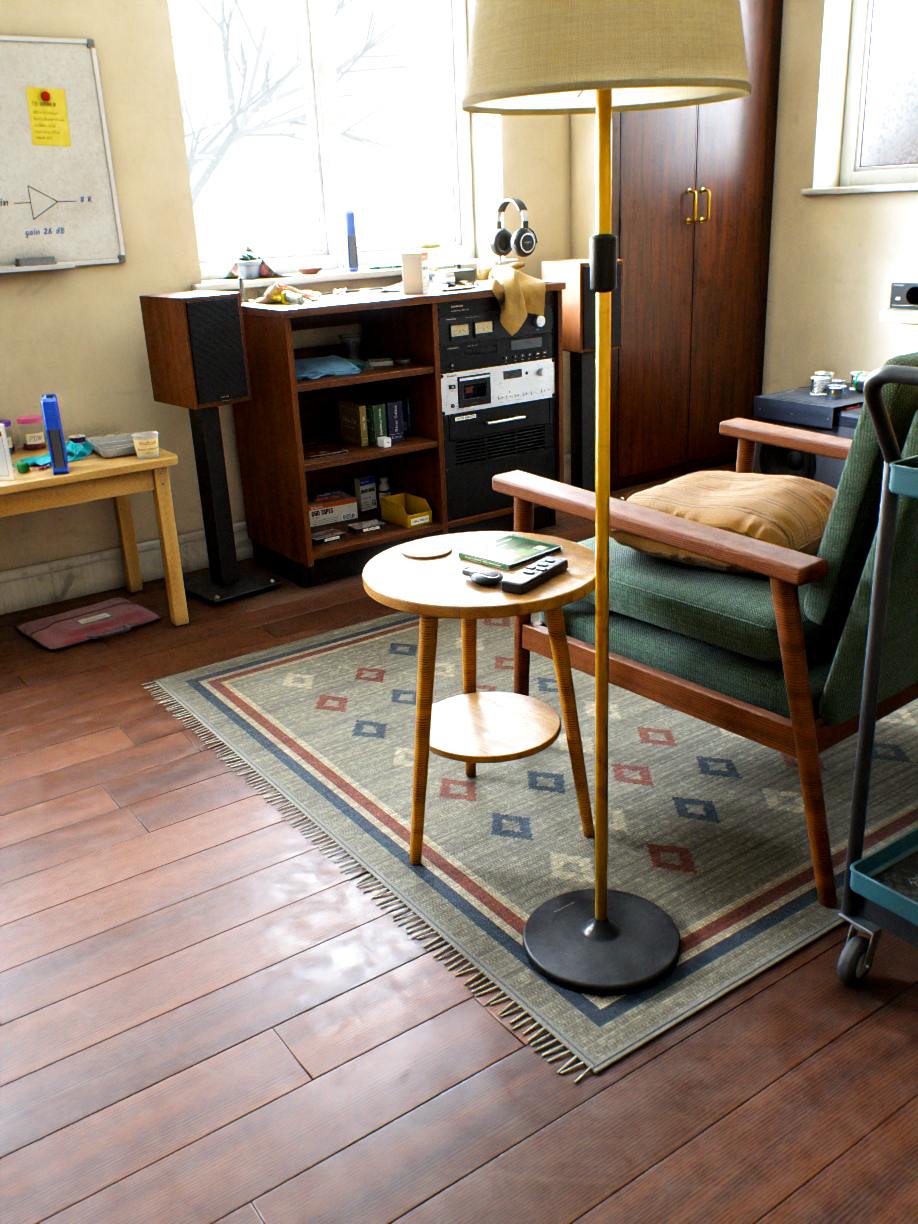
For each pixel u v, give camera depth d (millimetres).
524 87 1170
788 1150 1343
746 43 4185
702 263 4359
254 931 1799
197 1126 1418
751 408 4759
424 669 1848
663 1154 1345
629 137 3981
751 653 1859
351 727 2482
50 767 2375
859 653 1681
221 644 3015
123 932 1812
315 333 3694
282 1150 1376
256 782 2271
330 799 2182
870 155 4293
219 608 3291
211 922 1827
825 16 4113
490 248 3732
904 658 1771
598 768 1605
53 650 3026
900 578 1625
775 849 1948
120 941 1789
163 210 3297
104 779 2312
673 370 4424
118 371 3347
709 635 1921
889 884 1560
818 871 1775
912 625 1729
